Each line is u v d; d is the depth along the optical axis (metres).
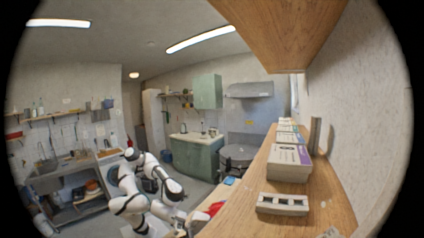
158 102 3.291
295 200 0.119
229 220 0.120
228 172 1.445
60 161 0.889
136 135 3.875
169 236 0.465
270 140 0.407
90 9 0.435
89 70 1.373
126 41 1.179
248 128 2.177
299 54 0.306
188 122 2.931
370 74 0.061
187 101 2.863
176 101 3.069
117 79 1.864
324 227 0.065
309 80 0.434
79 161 1.033
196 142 2.151
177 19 0.976
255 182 0.194
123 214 0.443
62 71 0.947
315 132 0.241
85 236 0.571
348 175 0.103
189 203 1.696
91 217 0.927
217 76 2.170
